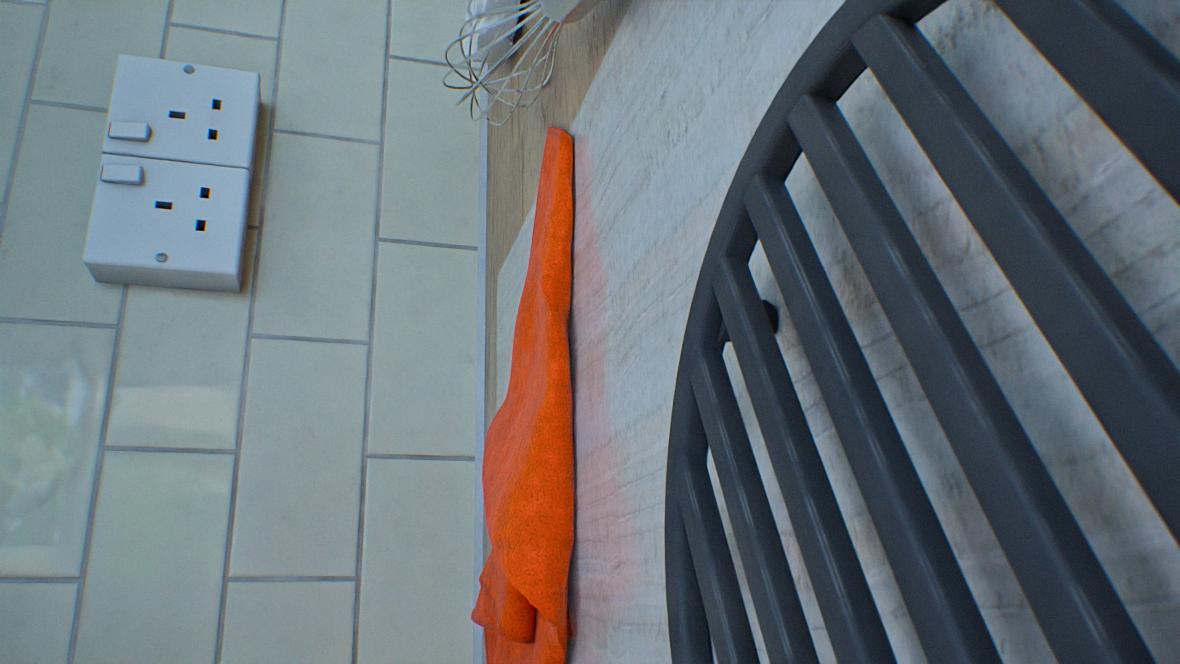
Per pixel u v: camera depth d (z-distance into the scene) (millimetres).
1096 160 113
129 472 503
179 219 524
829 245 175
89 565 482
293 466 530
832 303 147
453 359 581
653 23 289
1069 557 93
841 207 139
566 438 342
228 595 497
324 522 525
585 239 354
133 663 473
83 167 551
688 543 195
